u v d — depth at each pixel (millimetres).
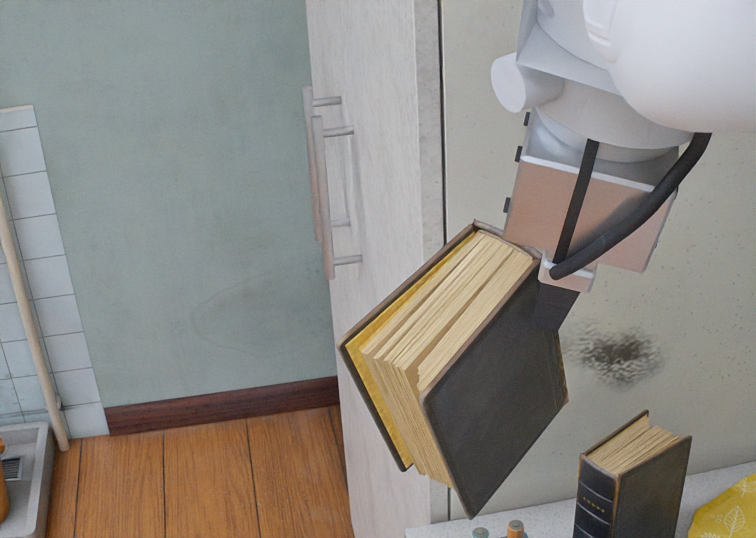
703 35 197
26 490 2186
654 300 835
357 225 1173
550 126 352
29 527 2019
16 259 2076
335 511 2145
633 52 212
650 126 321
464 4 675
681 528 891
